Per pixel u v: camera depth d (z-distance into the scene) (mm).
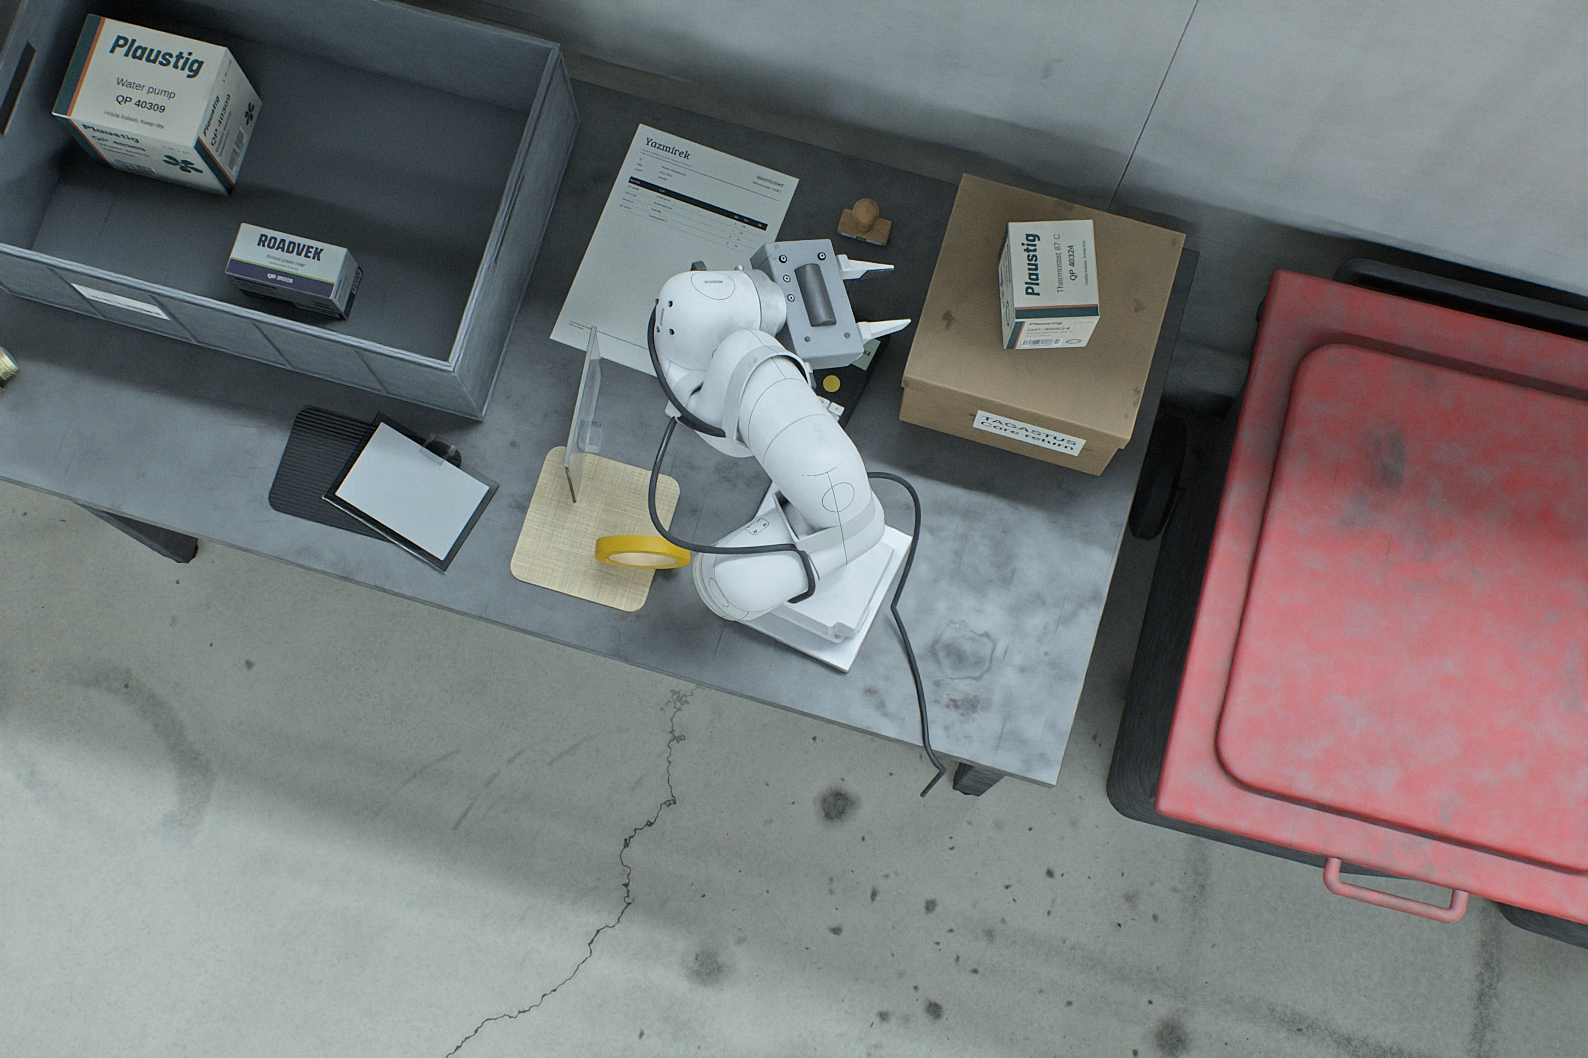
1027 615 2280
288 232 2372
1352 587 2157
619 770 3039
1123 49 2070
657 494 2306
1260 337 2249
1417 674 2137
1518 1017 2961
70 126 2271
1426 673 2137
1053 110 2257
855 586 2193
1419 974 2974
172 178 2365
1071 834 3018
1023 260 2048
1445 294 2289
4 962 2979
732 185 2389
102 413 2331
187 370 2342
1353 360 2211
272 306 2353
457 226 2374
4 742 3049
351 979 2974
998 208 2167
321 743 3048
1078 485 2312
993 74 2213
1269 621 2149
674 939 2986
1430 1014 2962
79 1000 2967
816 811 3026
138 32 2264
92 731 3052
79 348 2348
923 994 2968
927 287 2364
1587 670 2138
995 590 2286
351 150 2394
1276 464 2196
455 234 2372
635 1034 2956
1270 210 2347
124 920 2992
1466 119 2004
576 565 2288
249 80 2413
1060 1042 2954
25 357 2346
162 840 3017
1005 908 2995
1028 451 2296
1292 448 2190
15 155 2269
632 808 3027
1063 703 2258
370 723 3055
